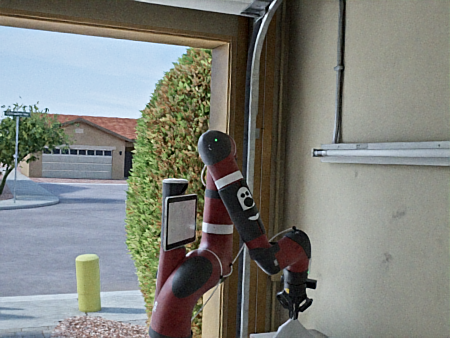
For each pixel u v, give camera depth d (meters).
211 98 2.661
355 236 2.037
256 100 2.370
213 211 1.961
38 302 6.223
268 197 2.500
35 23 2.268
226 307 2.456
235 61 2.455
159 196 4.155
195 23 2.386
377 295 1.912
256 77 2.367
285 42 2.541
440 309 1.646
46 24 2.279
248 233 1.778
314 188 2.305
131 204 4.371
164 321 1.780
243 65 2.464
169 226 1.749
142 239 4.224
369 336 1.945
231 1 2.177
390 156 1.753
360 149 1.897
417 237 1.743
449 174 1.630
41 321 5.519
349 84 2.102
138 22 2.298
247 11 2.258
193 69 4.225
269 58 2.492
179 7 2.360
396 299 1.823
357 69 2.059
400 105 1.836
